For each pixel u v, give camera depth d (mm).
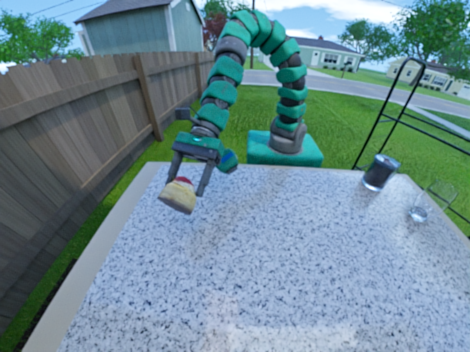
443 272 305
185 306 285
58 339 215
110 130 1470
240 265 353
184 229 421
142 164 1926
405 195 520
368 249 371
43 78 799
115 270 326
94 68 1168
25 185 772
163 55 2255
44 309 728
